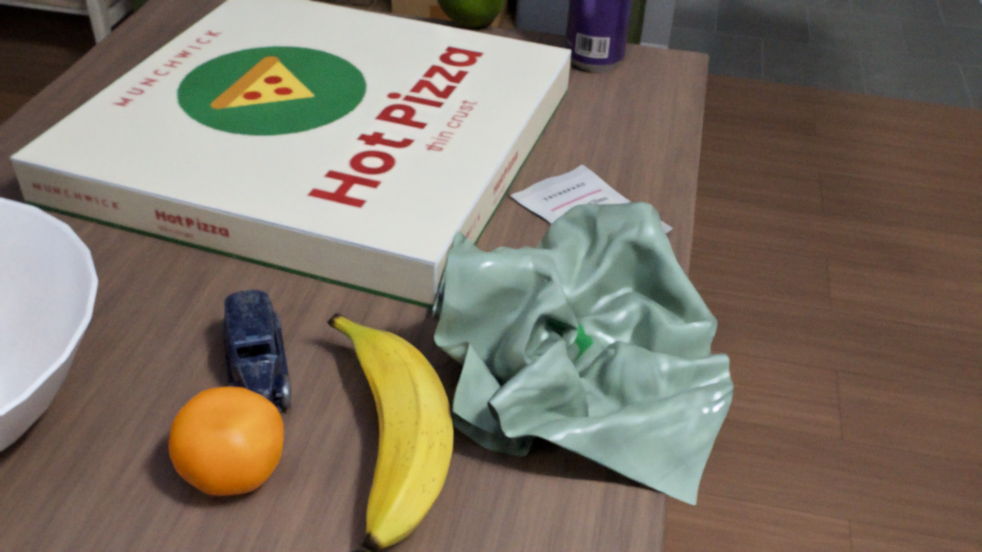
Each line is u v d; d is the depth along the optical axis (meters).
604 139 0.831
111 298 0.648
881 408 1.883
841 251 2.266
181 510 0.521
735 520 1.664
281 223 0.650
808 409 1.872
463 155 0.724
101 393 0.583
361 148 0.725
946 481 1.750
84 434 0.558
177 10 0.988
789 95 2.838
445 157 0.721
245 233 0.666
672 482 0.546
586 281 0.631
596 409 0.580
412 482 0.502
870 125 2.723
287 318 0.641
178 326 0.630
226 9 0.898
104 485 0.531
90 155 0.703
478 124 0.759
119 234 0.702
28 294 0.601
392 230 0.649
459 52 0.852
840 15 3.286
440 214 0.665
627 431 0.534
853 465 1.769
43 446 0.550
